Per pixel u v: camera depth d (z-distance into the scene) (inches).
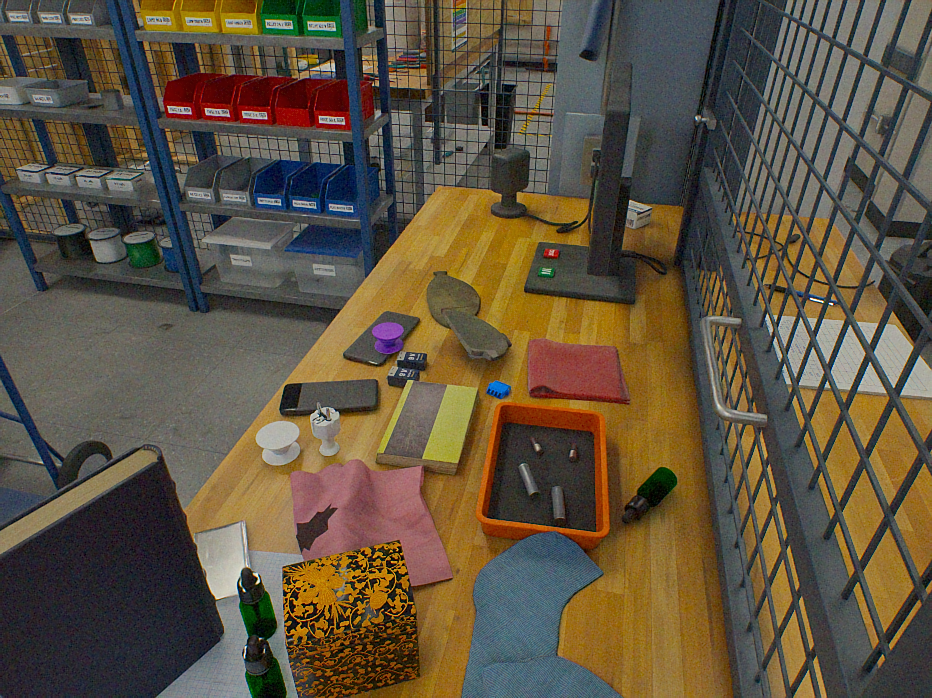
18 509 78.03
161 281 117.00
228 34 89.35
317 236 112.05
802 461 20.54
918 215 146.19
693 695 22.78
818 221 60.19
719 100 43.71
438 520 29.48
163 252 118.76
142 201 108.23
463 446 33.37
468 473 32.04
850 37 21.16
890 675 12.64
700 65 59.97
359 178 96.59
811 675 17.25
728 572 25.86
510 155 57.62
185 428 91.30
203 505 30.18
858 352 41.01
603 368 39.42
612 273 49.14
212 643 24.07
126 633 20.51
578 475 31.60
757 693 21.76
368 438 34.21
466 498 30.63
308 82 102.63
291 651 20.38
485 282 49.45
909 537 28.77
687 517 29.70
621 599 26.04
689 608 25.70
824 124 22.72
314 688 21.84
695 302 44.69
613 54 57.52
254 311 119.35
